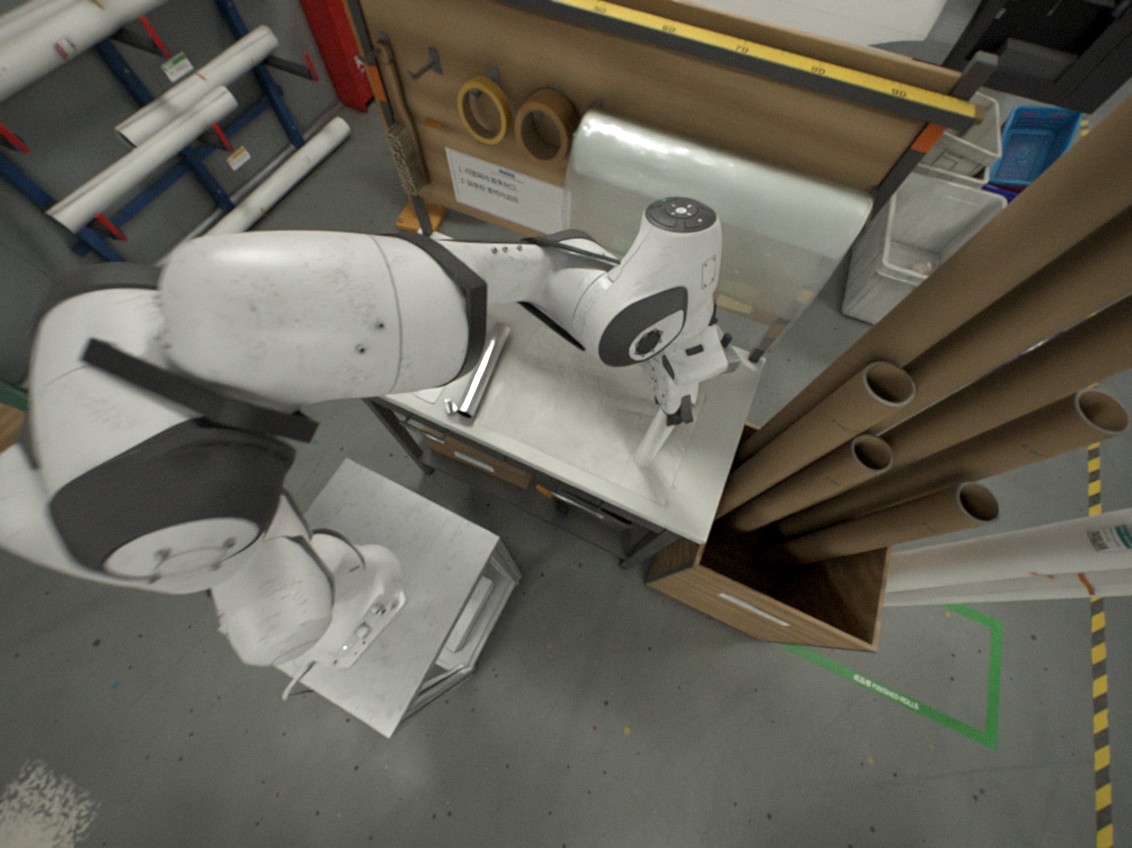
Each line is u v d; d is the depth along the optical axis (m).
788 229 0.609
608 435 0.972
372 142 2.711
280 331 0.233
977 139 2.414
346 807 1.407
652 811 1.424
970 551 1.111
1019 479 1.924
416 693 0.803
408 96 0.860
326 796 1.417
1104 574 0.954
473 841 1.382
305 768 1.445
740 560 1.717
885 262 1.928
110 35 1.649
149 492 0.219
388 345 0.268
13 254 1.783
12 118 1.639
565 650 1.606
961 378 0.738
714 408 1.008
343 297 0.247
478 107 0.815
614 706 1.539
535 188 0.914
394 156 0.932
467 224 2.453
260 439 0.252
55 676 1.531
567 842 1.387
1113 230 0.517
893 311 0.730
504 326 1.039
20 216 1.758
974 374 0.723
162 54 1.630
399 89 0.843
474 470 1.665
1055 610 1.707
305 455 1.881
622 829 1.403
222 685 1.533
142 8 1.634
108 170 1.716
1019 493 1.898
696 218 0.405
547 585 1.695
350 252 0.257
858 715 1.548
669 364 0.514
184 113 1.869
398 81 0.832
